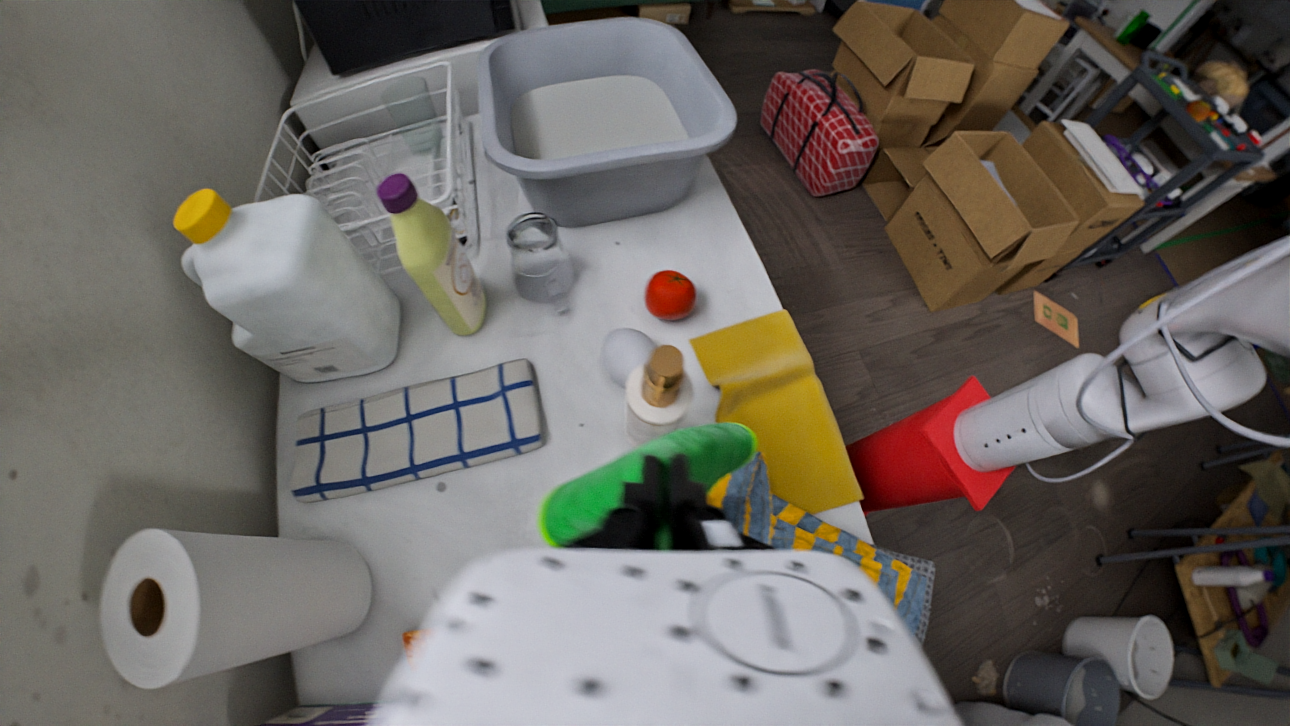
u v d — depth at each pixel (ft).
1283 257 0.377
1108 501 3.845
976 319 4.736
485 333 1.715
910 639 0.214
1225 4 7.880
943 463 1.600
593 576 0.287
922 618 1.196
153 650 0.571
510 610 0.247
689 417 1.615
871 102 4.595
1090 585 3.464
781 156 5.607
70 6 0.690
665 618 0.239
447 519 1.433
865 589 0.263
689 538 0.417
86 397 0.793
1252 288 0.435
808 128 4.747
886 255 5.021
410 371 1.639
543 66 1.991
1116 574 3.496
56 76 0.687
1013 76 4.011
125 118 0.954
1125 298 5.136
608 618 0.240
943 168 3.771
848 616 0.234
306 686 1.152
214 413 1.320
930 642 3.323
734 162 5.495
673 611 0.245
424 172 2.066
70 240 0.774
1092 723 2.419
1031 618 3.364
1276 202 7.821
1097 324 4.870
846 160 4.654
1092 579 3.490
